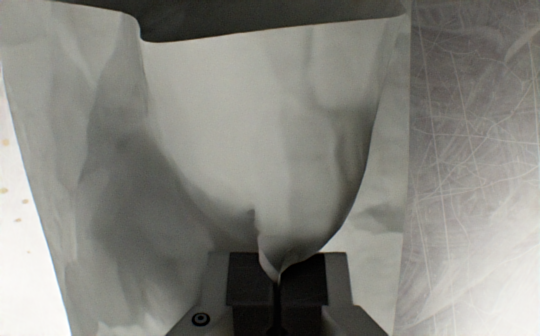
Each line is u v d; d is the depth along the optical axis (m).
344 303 0.122
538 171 0.270
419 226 0.272
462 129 0.269
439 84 0.267
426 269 0.274
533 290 0.275
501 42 0.266
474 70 0.267
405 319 0.276
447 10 0.265
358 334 0.114
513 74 0.267
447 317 0.276
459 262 0.274
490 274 0.274
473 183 0.271
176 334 0.114
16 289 0.275
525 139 0.269
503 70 0.267
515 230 0.273
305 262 0.132
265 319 0.124
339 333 0.117
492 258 0.274
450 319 0.276
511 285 0.275
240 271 0.129
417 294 0.275
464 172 0.270
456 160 0.270
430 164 0.270
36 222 0.272
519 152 0.270
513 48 0.266
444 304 0.275
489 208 0.272
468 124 0.269
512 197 0.271
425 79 0.267
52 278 0.274
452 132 0.269
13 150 0.269
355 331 0.115
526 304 0.275
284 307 0.122
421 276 0.274
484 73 0.267
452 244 0.273
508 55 0.266
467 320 0.276
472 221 0.272
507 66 0.267
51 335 0.277
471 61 0.266
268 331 0.128
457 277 0.274
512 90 0.267
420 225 0.272
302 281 0.127
